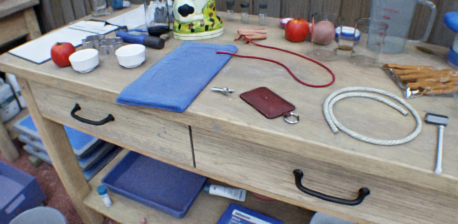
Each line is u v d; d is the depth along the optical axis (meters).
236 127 0.527
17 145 1.822
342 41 0.825
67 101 0.807
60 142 1.035
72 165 1.110
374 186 0.520
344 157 0.463
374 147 0.459
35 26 1.629
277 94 0.585
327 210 0.605
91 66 0.691
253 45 0.802
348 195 0.557
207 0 0.805
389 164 0.434
